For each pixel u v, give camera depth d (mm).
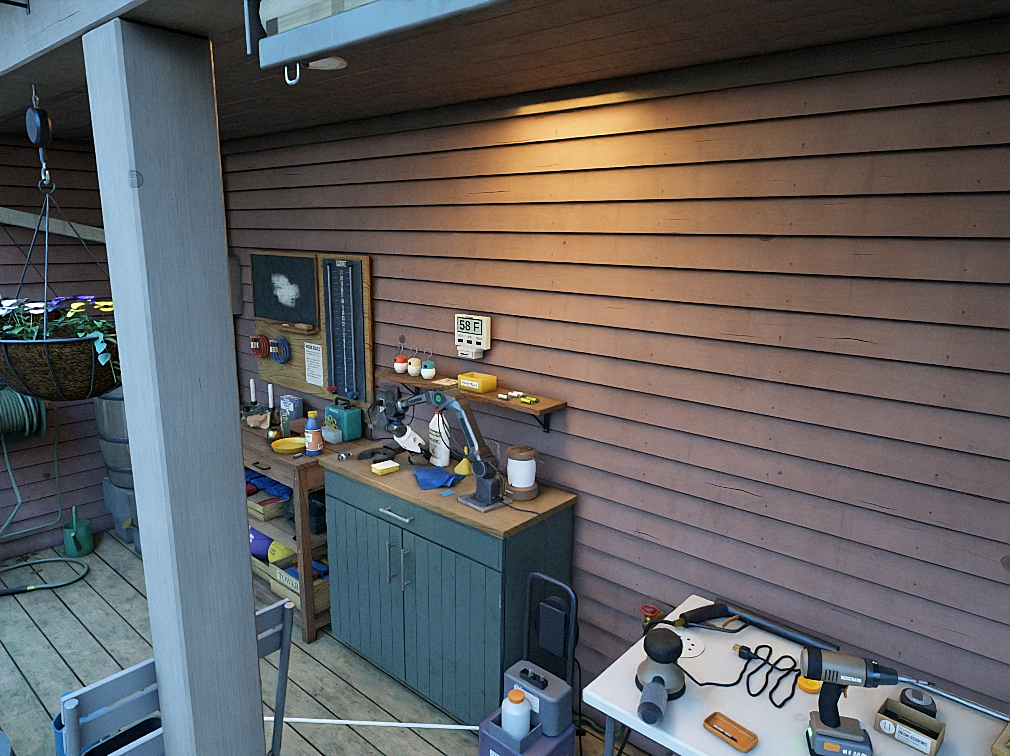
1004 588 1621
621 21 1501
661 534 2231
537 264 2405
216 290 1093
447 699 2476
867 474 1786
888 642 1811
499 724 2114
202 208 1056
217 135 1057
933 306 1620
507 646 2264
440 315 2776
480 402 2696
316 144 3157
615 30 1568
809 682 1646
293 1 721
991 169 1507
